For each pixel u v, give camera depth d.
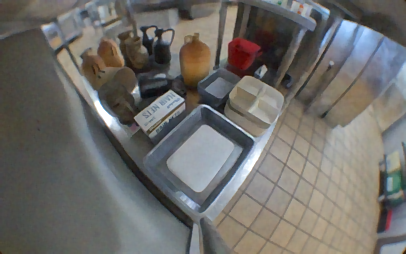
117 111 0.476
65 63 1.522
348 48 0.441
